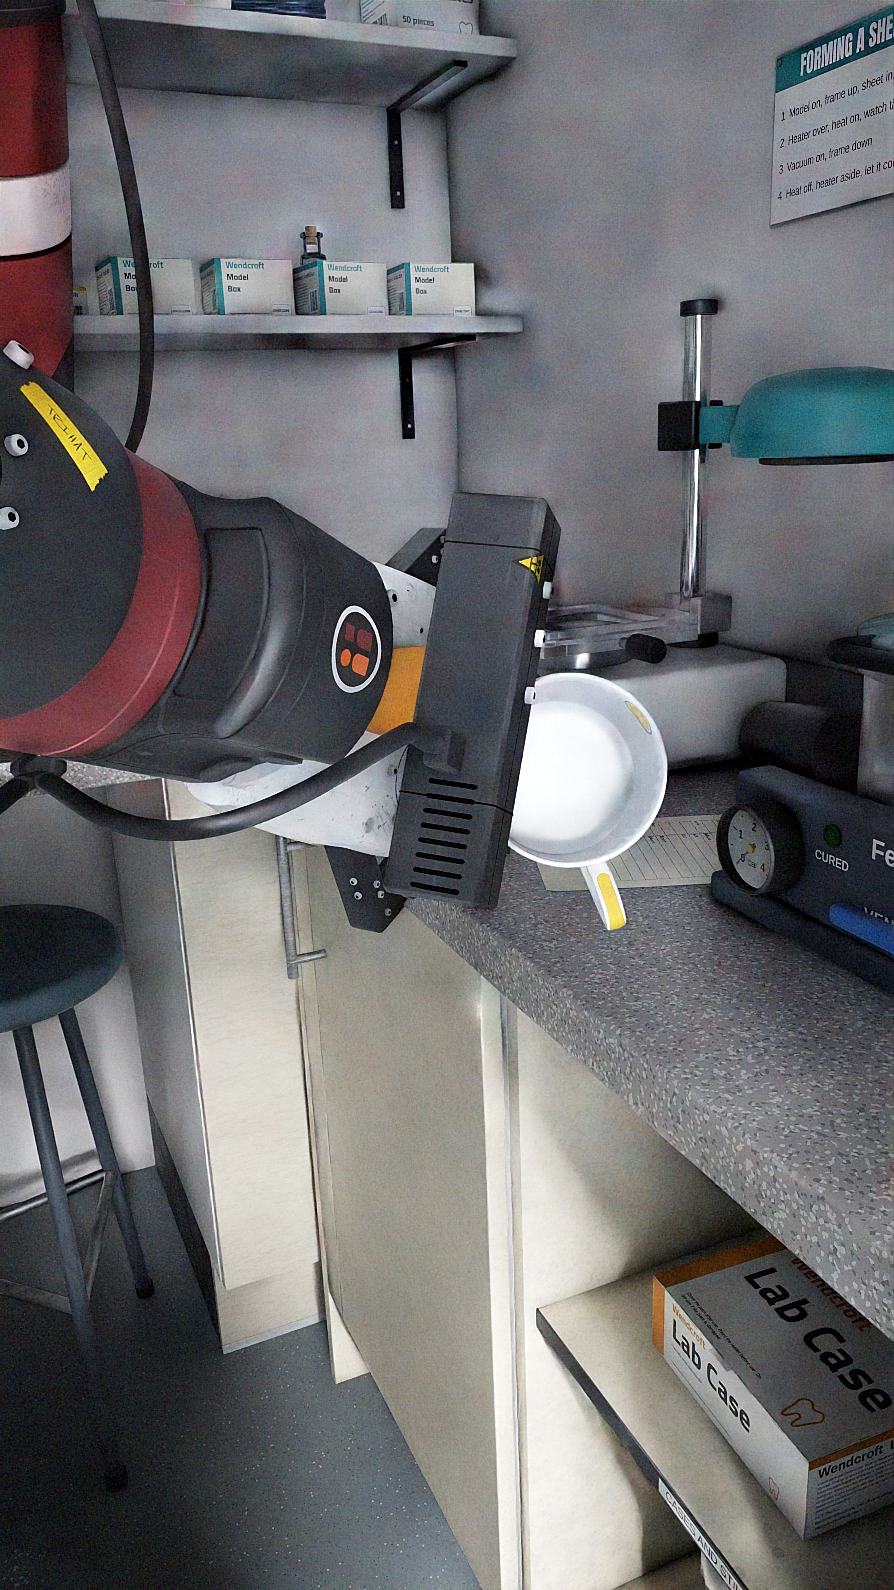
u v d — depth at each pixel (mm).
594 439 1572
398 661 364
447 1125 1007
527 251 1655
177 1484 1431
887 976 647
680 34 1287
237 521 295
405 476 1935
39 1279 1795
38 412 251
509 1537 1057
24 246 506
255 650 286
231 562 292
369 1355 1380
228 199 1718
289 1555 1334
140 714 296
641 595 1528
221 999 1424
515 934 749
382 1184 1218
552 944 732
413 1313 1188
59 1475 1450
